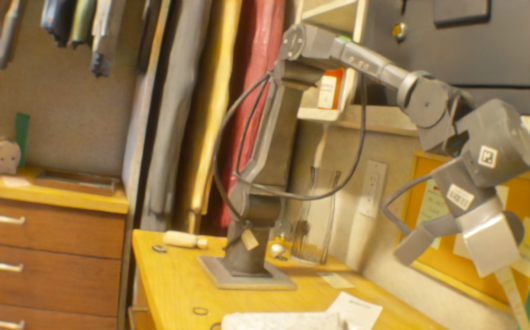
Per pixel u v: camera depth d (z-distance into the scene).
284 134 0.729
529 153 0.359
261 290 0.720
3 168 1.116
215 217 1.116
